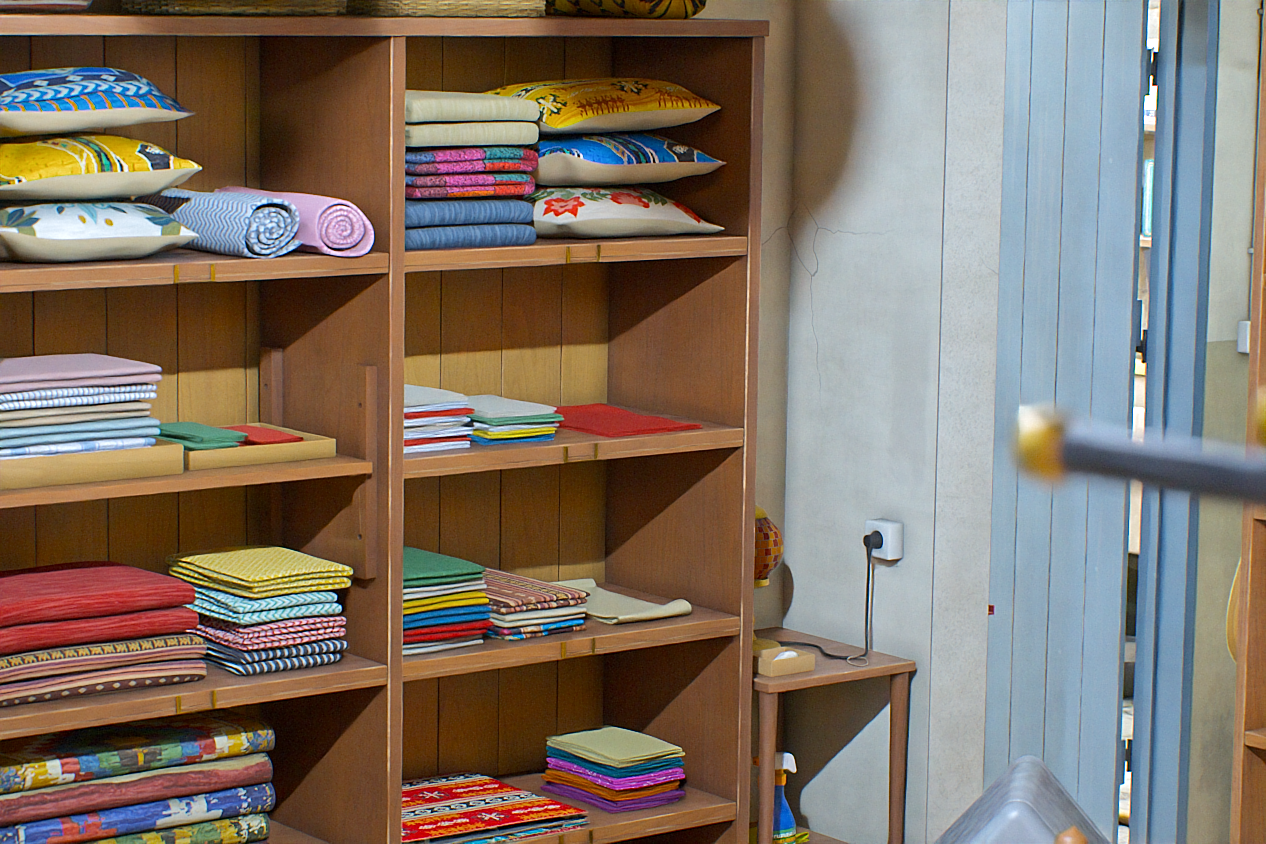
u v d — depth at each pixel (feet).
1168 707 24.716
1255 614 17.388
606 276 20.718
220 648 18.153
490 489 20.363
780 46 21.411
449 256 18.270
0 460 16.941
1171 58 24.146
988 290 20.804
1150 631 24.752
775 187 21.534
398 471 18.219
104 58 18.361
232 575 18.012
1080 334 25.002
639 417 20.005
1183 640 24.545
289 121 18.750
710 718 20.225
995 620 26.061
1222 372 24.425
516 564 20.558
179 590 17.745
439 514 20.157
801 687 20.308
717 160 19.469
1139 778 25.016
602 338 20.759
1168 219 24.289
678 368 20.218
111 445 17.414
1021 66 25.353
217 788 18.080
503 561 20.493
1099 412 24.885
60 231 16.907
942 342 20.611
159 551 18.959
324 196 18.511
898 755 20.944
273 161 18.924
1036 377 25.455
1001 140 20.712
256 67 18.963
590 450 19.049
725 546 19.978
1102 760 25.127
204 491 19.095
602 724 21.142
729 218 19.710
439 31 17.983
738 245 19.548
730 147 19.652
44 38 18.111
